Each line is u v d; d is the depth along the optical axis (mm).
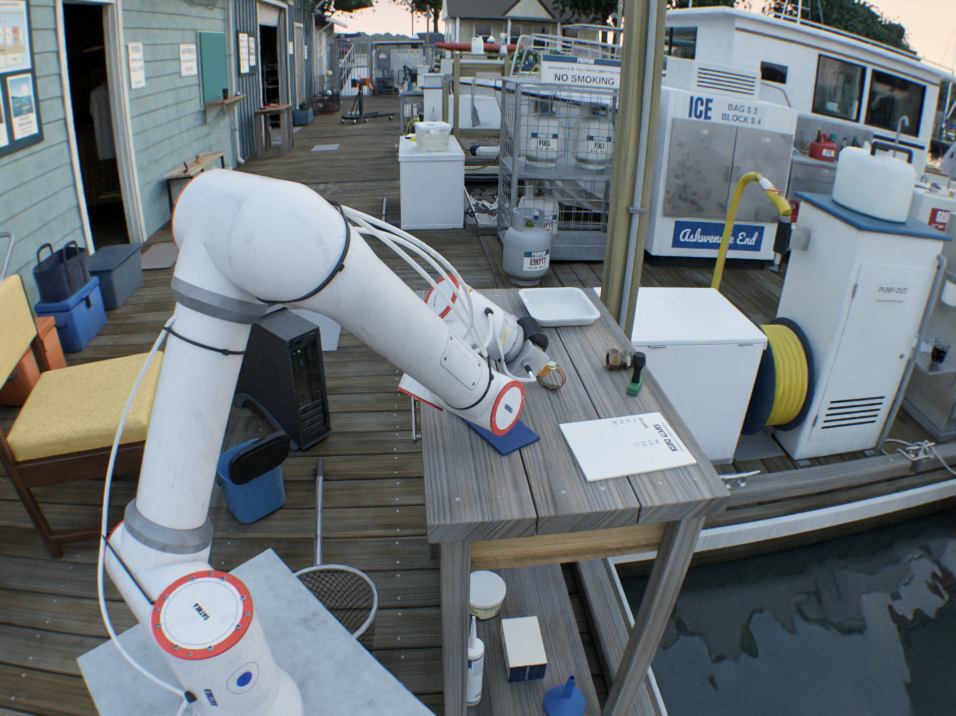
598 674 1434
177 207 580
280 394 2175
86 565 1628
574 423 962
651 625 979
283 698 609
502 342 926
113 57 3795
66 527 1762
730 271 4161
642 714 1247
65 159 3235
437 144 4555
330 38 16289
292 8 10489
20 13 2427
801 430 2142
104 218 5424
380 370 2787
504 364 951
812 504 1987
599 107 3944
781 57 4605
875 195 1763
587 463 872
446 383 713
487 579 1483
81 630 1409
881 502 2021
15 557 1598
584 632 1560
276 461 1804
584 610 1609
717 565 2233
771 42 4532
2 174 2555
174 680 664
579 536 909
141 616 559
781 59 4615
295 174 6780
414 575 1732
